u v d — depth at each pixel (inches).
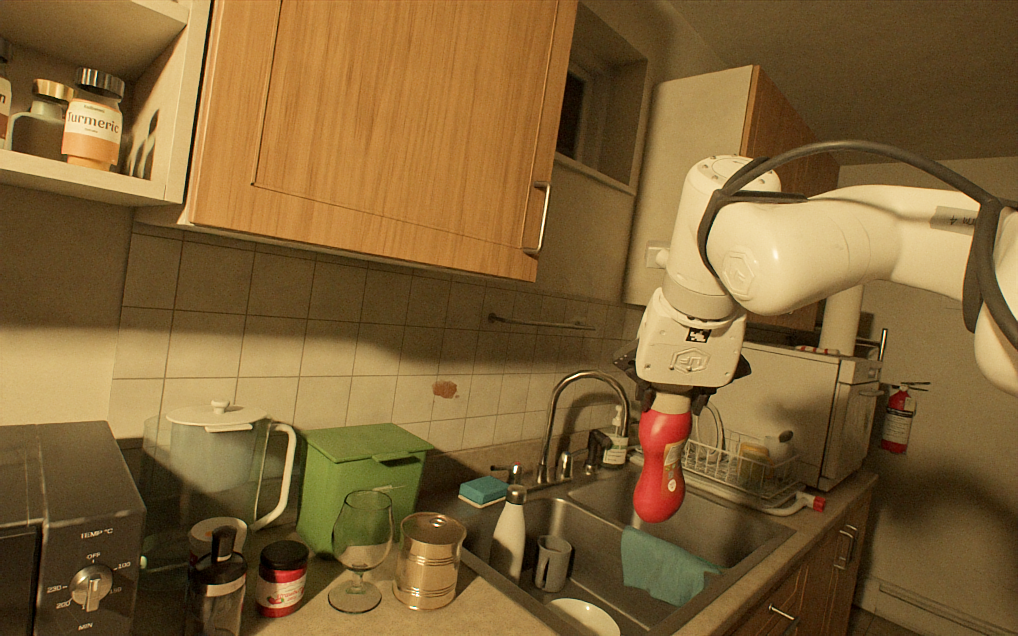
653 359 20.75
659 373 21.20
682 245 17.29
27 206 25.51
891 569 102.12
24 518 16.88
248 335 33.58
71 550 17.31
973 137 89.35
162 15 18.70
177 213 20.82
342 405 39.08
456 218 28.44
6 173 17.59
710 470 65.08
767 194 14.56
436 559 29.33
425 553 29.23
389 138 24.90
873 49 67.65
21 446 22.15
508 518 40.59
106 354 28.58
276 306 34.63
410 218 26.34
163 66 21.98
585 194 57.37
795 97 85.17
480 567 34.62
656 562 41.19
